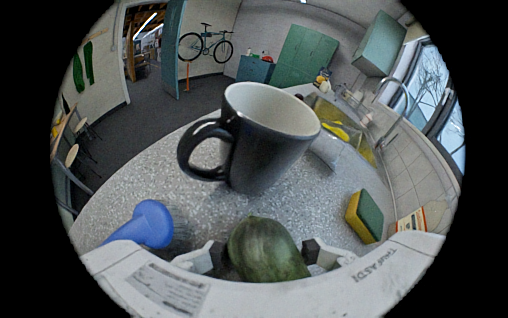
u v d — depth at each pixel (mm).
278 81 2083
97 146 605
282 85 2091
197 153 145
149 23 1564
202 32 1593
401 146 257
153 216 56
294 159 80
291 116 118
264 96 115
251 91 106
